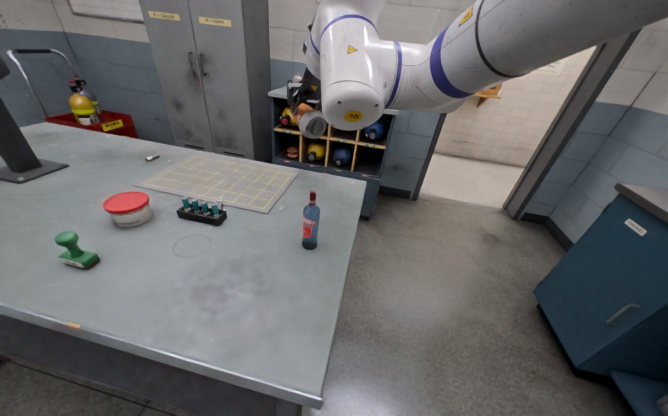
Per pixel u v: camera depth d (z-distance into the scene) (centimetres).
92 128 218.5
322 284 54.3
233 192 80.8
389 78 38.3
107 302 46.1
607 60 178.9
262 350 41.8
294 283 53.8
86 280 49.4
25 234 57.8
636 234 108.1
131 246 57.9
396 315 149.0
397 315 149.1
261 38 199.5
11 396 101.0
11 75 217.8
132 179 81.9
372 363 125.1
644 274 102.2
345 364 123.5
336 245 65.1
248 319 46.0
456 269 186.0
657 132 165.1
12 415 96.4
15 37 215.6
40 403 100.1
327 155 195.7
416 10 182.7
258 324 45.4
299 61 217.0
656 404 106.7
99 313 44.2
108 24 233.9
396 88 39.3
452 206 263.0
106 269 52.0
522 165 385.4
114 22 231.8
